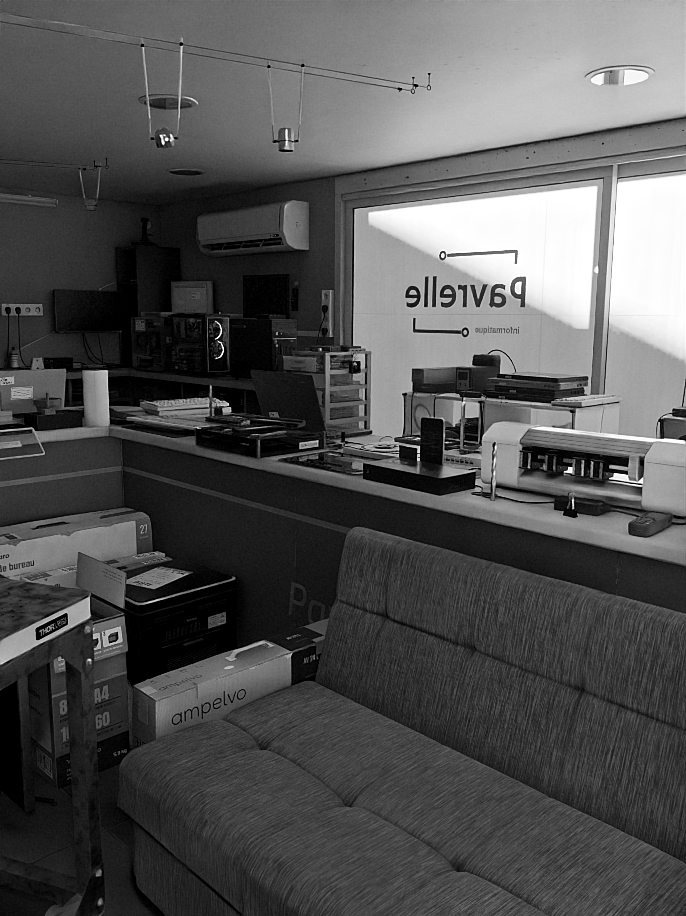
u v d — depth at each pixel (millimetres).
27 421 3245
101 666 2418
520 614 1787
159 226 6555
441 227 4581
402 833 1524
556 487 2078
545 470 2102
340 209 5068
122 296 6373
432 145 4142
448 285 4591
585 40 2545
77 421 3306
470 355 4536
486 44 2590
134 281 6160
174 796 1649
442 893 1359
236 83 3054
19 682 2069
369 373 4749
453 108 3396
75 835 1764
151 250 6169
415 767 1734
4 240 5740
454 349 4612
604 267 3889
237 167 4814
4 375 3360
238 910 1496
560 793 1659
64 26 2459
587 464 2037
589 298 3981
